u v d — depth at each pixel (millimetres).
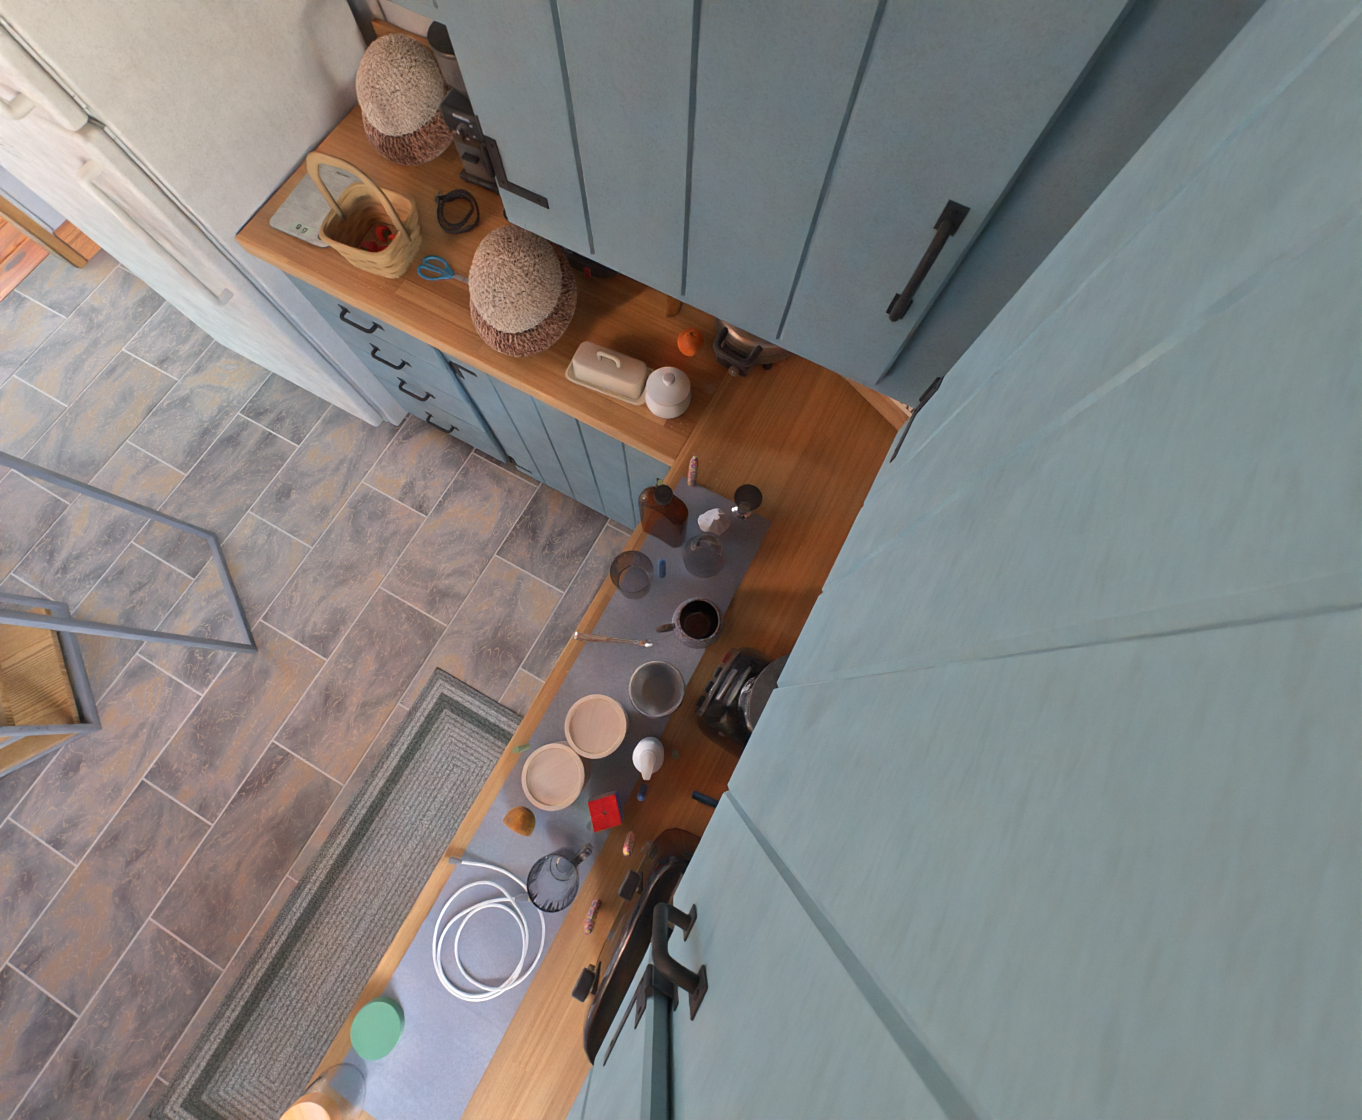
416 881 1764
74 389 2224
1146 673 132
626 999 516
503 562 2042
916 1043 147
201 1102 1615
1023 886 135
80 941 1726
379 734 1886
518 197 722
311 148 1371
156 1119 1603
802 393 1196
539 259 1088
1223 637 117
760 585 1086
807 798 317
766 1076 205
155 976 1702
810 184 509
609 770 997
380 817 1813
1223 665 114
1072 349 278
